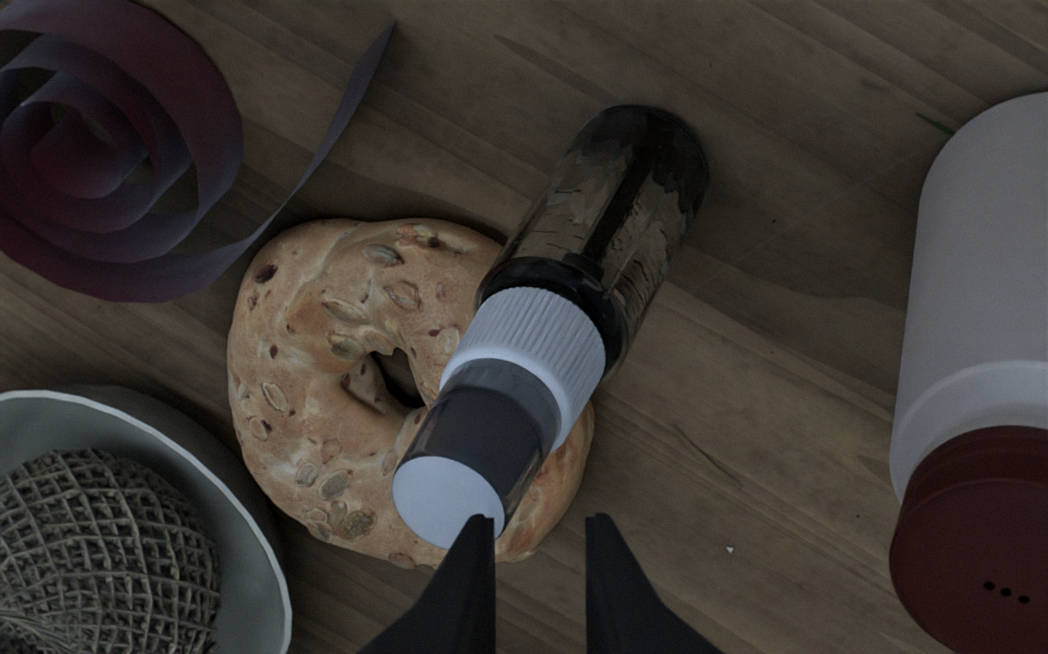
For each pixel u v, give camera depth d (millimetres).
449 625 181
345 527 427
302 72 397
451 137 394
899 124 357
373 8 382
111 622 435
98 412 475
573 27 369
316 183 413
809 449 410
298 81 399
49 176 410
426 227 395
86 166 418
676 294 398
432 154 398
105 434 479
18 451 496
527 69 378
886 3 343
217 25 397
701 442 419
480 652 189
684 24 360
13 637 458
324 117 402
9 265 461
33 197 414
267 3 390
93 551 438
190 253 437
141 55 388
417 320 389
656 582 449
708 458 421
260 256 411
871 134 360
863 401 397
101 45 384
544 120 384
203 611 461
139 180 430
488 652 198
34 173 417
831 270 381
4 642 454
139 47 389
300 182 393
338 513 428
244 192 422
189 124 390
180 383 464
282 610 467
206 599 462
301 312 403
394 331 394
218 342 452
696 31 360
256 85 403
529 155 390
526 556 429
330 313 400
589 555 201
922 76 349
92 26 388
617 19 364
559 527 449
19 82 426
